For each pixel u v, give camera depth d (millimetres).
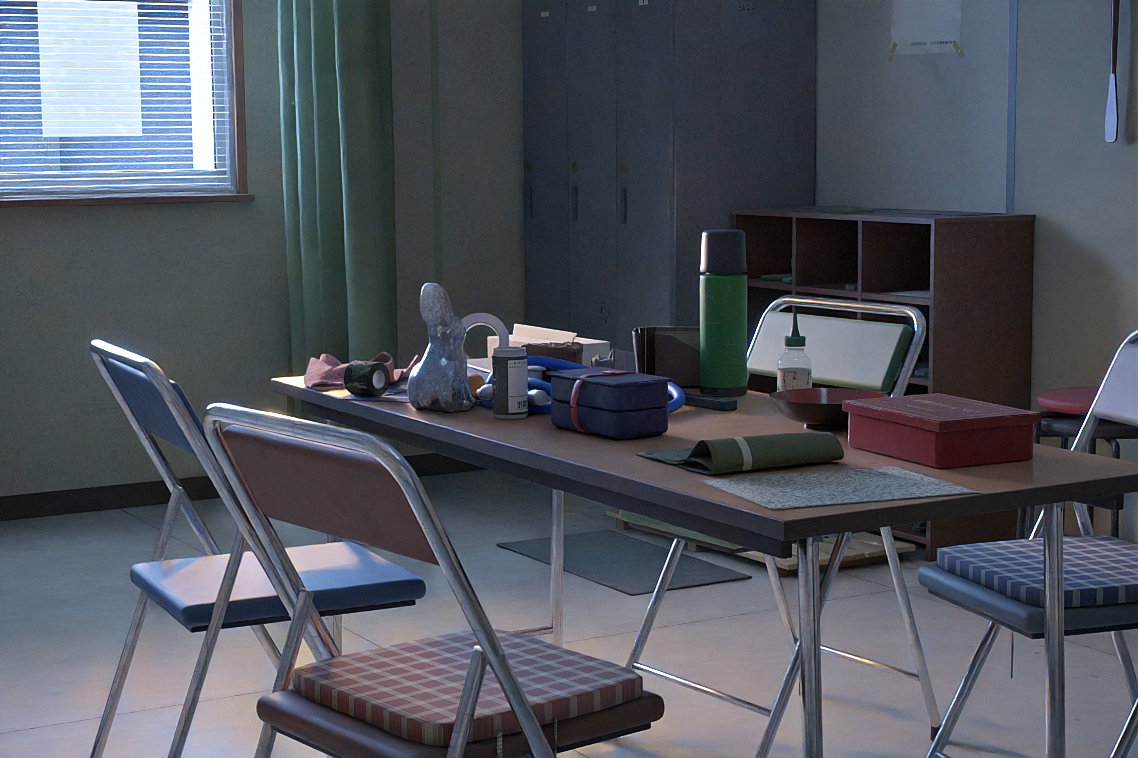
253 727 3679
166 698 3876
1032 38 5073
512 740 2157
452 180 6342
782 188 5850
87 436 5813
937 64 5400
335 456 2091
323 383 3237
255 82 5966
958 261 4988
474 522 5623
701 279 3072
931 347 4978
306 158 5760
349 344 5639
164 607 2852
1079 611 2704
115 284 5808
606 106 5925
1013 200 5175
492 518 5680
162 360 5907
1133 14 4766
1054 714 2428
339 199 5684
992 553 2943
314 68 5616
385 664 2353
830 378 3493
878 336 3442
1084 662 4076
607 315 6007
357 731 2168
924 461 2413
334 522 2183
